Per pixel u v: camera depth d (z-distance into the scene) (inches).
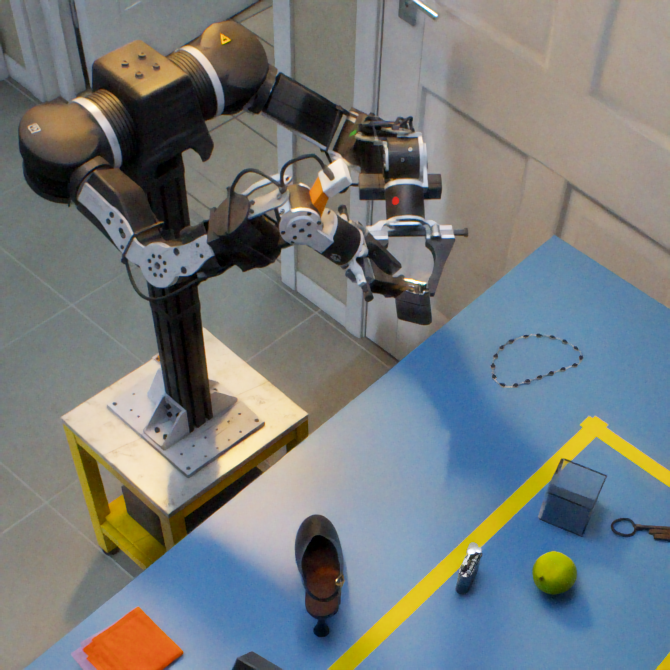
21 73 130.67
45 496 104.75
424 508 71.58
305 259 117.31
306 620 66.49
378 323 116.13
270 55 140.99
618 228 87.10
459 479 73.07
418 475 72.82
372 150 65.62
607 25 76.23
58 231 121.60
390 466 72.89
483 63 85.08
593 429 76.59
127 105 61.79
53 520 103.57
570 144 84.53
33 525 103.04
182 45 139.14
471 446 74.55
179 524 85.63
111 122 61.38
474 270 101.15
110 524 97.85
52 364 112.52
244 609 66.34
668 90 76.19
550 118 84.21
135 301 118.01
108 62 61.94
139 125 62.06
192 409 85.67
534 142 86.73
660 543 72.53
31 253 119.53
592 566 70.98
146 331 116.17
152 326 116.61
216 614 65.94
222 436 87.15
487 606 68.54
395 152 62.83
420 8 82.40
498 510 72.22
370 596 67.86
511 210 93.64
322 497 71.02
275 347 117.28
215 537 68.56
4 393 110.01
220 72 64.93
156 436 86.07
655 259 86.51
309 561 68.11
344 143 69.87
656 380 79.59
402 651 66.27
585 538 71.99
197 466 85.45
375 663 65.65
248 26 143.31
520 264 83.69
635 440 76.59
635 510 73.61
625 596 70.16
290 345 117.67
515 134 87.49
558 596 69.54
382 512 71.02
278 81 67.41
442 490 72.46
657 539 72.66
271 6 146.04
